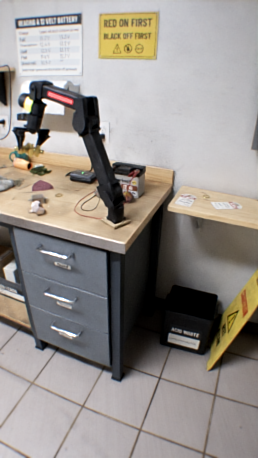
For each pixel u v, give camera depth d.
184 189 1.430
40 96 0.994
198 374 1.508
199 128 1.324
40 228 1.089
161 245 1.700
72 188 1.379
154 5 1.135
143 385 1.441
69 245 1.095
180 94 1.281
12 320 1.563
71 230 1.040
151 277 1.732
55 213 1.146
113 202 1.067
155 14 1.148
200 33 1.130
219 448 1.169
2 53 1.481
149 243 1.608
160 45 1.207
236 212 1.231
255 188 1.359
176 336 1.604
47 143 1.654
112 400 1.357
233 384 1.454
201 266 1.669
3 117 1.672
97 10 1.219
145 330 1.774
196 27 1.124
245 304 1.406
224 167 1.367
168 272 1.772
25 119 1.111
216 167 1.381
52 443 1.155
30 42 1.394
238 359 1.596
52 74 1.439
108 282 1.128
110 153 1.544
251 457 1.137
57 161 1.661
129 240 1.014
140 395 1.389
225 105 1.236
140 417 1.287
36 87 0.985
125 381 1.456
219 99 1.233
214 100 1.242
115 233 1.032
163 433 1.224
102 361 1.389
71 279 1.180
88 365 1.529
